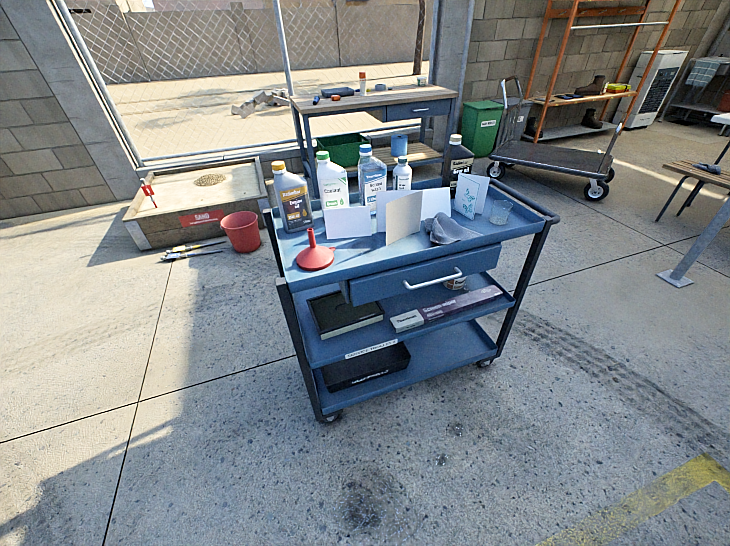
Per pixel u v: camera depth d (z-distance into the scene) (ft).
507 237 3.298
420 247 3.262
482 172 12.016
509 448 4.323
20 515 3.897
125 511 3.895
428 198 3.639
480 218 3.693
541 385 5.042
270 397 5.027
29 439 4.626
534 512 3.759
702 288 6.669
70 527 3.787
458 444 4.384
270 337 5.994
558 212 9.413
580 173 9.430
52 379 5.417
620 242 8.090
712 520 3.647
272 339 5.954
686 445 4.282
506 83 13.223
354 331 3.929
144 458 4.371
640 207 9.494
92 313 6.658
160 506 3.925
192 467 4.262
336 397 4.399
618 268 7.275
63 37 8.281
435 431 4.532
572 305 6.400
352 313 3.991
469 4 10.654
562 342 5.688
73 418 4.857
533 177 11.495
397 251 3.219
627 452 4.237
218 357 5.668
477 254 3.238
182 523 3.783
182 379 5.336
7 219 10.182
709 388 4.913
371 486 4.022
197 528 3.740
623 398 4.830
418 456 4.280
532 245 3.641
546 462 4.174
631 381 5.047
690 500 3.802
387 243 3.297
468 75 12.481
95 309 6.752
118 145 10.038
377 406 4.854
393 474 4.120
